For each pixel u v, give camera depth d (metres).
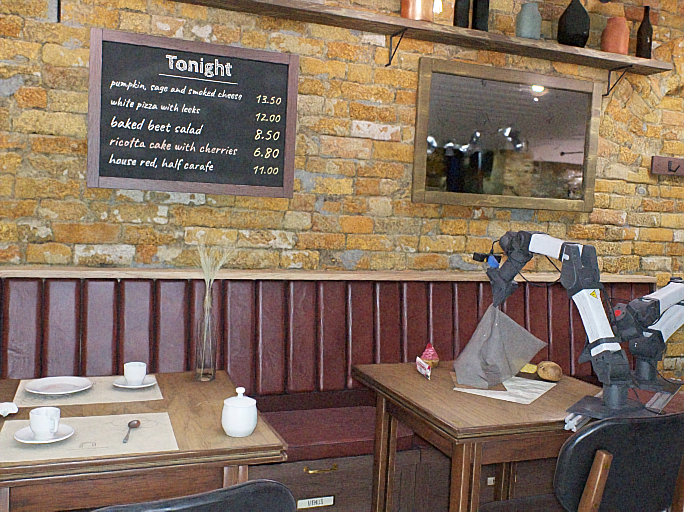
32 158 2.538
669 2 3.607
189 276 2.624
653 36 3.589
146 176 2.646
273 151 2.825
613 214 3.581
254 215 2.865
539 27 3.105
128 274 2.540
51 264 2.606
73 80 2.570
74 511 2.127
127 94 2.596
